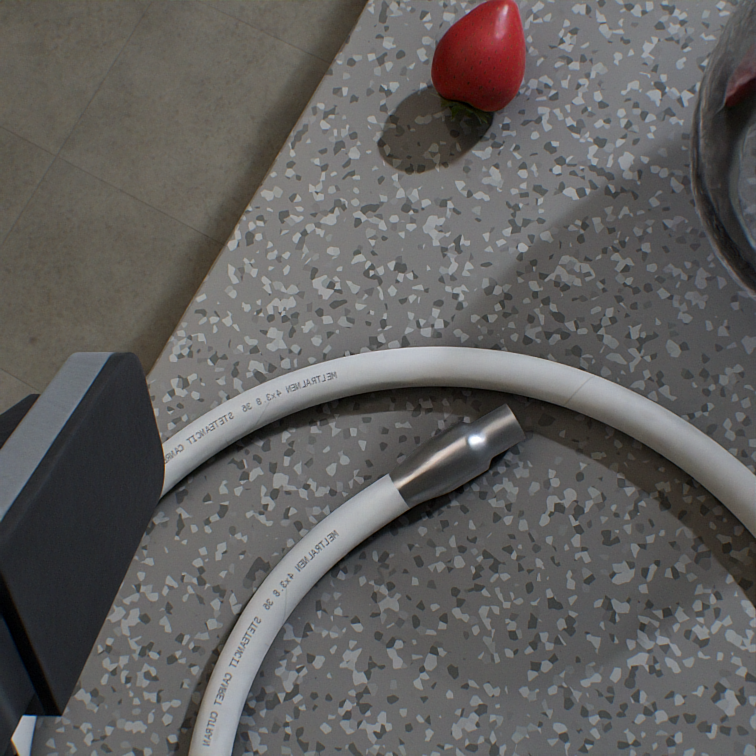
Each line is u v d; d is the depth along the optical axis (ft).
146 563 0.746
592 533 0.710
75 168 4.129
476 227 0.762
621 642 0.694
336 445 0.745
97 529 0.310
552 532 0.713
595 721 0.686
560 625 0.701
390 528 0.728
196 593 0.737
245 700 0.701
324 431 0.748
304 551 0.696
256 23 4.147
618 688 0.688
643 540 0.704
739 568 0.693
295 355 0.762
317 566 0.695
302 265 0.774
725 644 0.685
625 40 0.775
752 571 0.691
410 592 0.718
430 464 0.688
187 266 3.986
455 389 0.741
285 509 0.741
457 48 0.710
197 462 0.732
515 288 0.750
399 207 0.773
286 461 0.747
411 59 0.795
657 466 0.712
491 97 0.725
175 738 0.720
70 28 4.254
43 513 0.271
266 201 0.788
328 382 0.720
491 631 0.706
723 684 0.680
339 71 0.801
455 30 0.715
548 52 0.781
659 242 0.742
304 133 0.795
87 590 0.302
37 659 0.267
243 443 0.754
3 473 0.275
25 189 4.140
